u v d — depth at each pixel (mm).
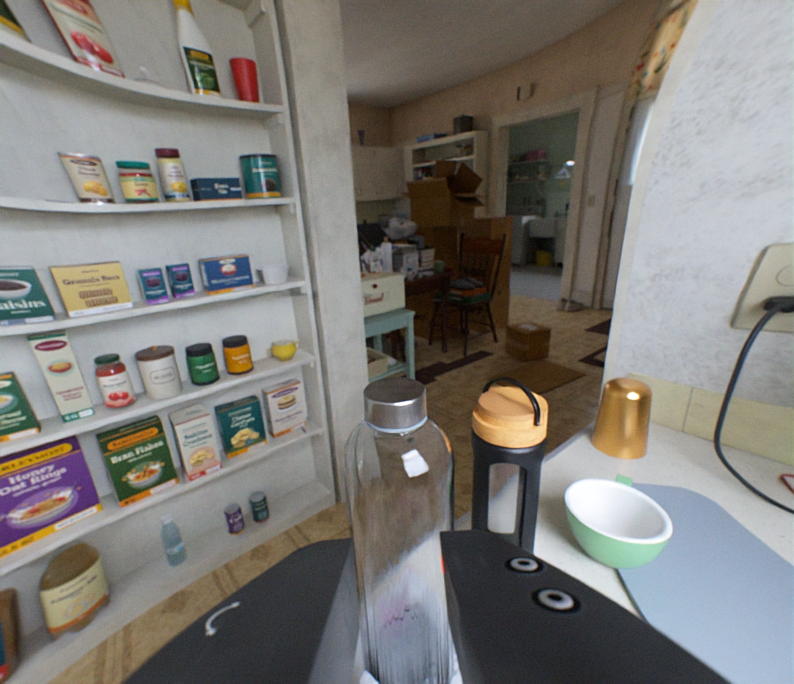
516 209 8188
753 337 534
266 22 1260
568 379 2971
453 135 5325
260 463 1741
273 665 65
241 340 1440
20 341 1175
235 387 1588
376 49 4060
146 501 1348
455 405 2708
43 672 1340
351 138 6203
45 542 1239
